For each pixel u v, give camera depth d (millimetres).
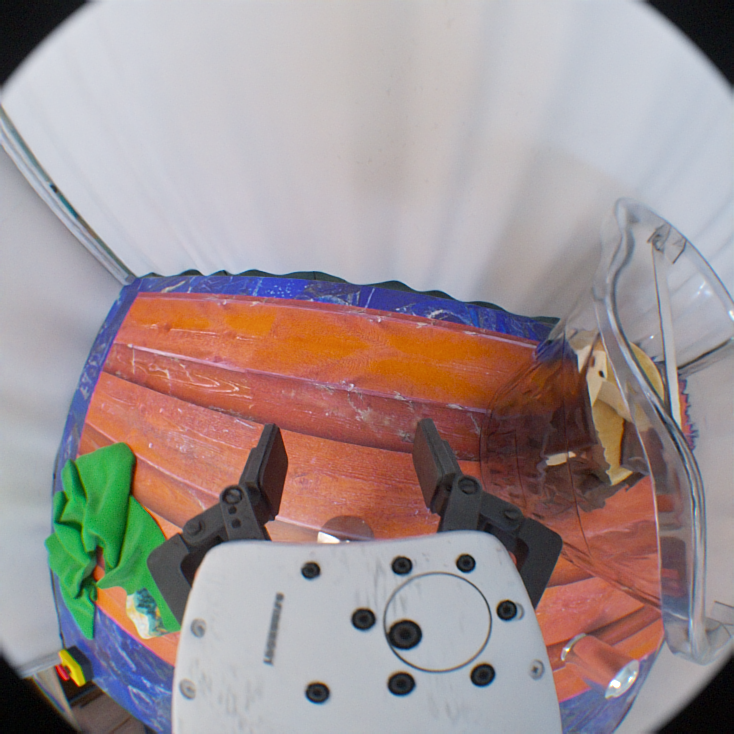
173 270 387
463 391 306
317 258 354
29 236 130
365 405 301
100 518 184
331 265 356
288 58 95
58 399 266
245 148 181
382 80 113
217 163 193
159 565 53
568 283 268
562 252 221
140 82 70
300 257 353
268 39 75
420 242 282
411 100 131
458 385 309
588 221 171
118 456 248
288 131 170
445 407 299
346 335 336
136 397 303
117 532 200
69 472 218
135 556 195
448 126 142
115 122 98
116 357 331
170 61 65
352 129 157
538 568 57
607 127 81
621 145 85
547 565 57
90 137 101
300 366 320
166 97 102
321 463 275
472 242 261
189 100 113
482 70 87
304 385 311
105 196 193
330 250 326
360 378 314
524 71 75
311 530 246
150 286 393
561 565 210
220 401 302
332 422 293
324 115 148
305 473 271
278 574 51
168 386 310
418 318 346
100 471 234
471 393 305
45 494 197
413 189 222
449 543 61
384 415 296
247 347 332
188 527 67
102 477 230
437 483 96
